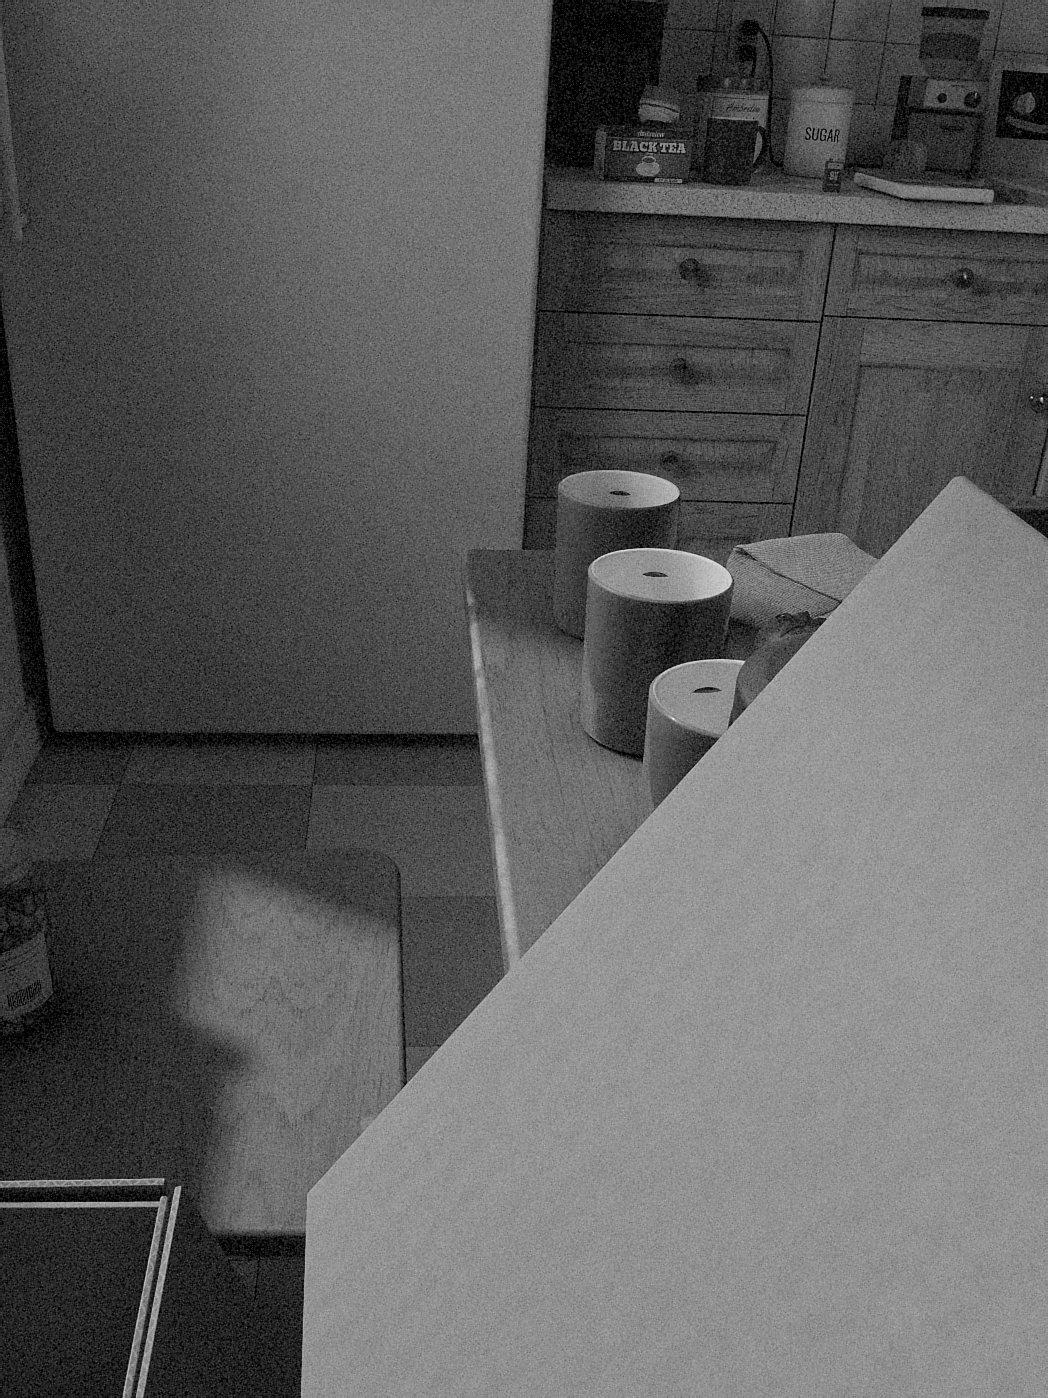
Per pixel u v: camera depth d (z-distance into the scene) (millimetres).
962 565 156
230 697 2126
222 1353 599
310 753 2198
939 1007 123
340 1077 905
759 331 2089
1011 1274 102
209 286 1829
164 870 1112
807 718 166
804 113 2196
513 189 1803
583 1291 143
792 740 166
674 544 840
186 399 1899
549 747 725
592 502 875
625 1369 132
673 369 2074
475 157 1780
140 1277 639
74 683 2092
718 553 995
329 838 1973
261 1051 924
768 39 2438
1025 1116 109
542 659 826
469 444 1965
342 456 1957
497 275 1855
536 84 1744
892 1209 115
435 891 1866
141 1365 546
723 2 2401
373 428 1942
